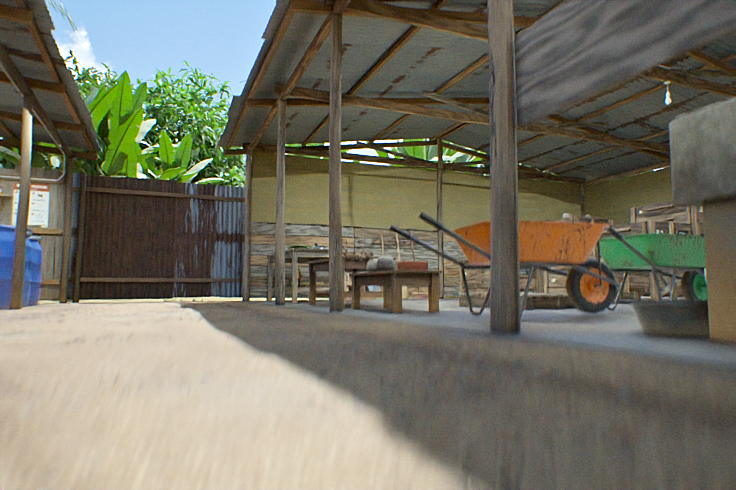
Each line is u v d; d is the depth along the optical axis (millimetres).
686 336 1725
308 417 674
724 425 627
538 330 2037
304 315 3389
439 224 2681
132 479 455
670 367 1092
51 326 2422
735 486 434
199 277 8089
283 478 456
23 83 4570
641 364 1137
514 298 1940
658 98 7242
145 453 527
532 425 631
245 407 733
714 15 1290
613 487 433
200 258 8115
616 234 3289
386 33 5004
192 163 24035
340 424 638
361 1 4170
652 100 7313
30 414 696
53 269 6933
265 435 591
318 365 1139
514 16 4856
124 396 812
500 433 596
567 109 7910
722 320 1581
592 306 3165
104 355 1328
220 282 8199
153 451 534
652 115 7742
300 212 8491
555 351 1380
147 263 7811
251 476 461
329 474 465
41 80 4853
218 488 433
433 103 7141
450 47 5601
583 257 2961
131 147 11215
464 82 6895
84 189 7474
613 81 1576
